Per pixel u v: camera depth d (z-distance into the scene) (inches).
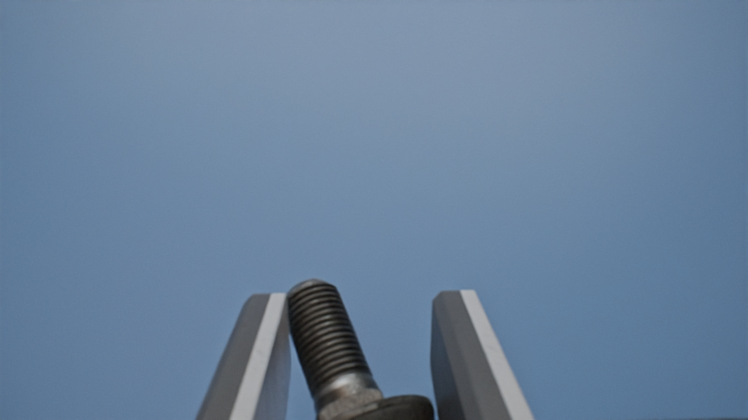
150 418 7.02
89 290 7.76
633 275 8.42
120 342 7.45
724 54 10.85
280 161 8.99
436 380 5.02
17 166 8.64
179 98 9.47
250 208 8.55
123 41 10.01
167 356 7.40
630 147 9.59
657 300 8.25
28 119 9.07
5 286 7.71
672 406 7.51
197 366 7.36
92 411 7.02
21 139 8.88
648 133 9.77
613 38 10.86
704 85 10.41
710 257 8.66
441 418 4.74
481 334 4.48
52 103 9.25
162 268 7.99
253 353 4.23
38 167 8.65
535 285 8.24
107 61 9.76
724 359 7.88
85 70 9.63
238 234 8.32
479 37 10.64
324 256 8.24
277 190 8.73
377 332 7.74
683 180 9.33
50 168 8.66
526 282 8.25
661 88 10.31
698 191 9.24
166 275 7.94
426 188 8.93
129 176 8.68
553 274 8.34
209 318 7.68
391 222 8.59
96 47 9.90
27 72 9.53
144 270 7.96
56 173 8.62
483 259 8.39
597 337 7.91
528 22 10.92
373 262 8.25
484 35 10.67
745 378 7.76
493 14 10.97
